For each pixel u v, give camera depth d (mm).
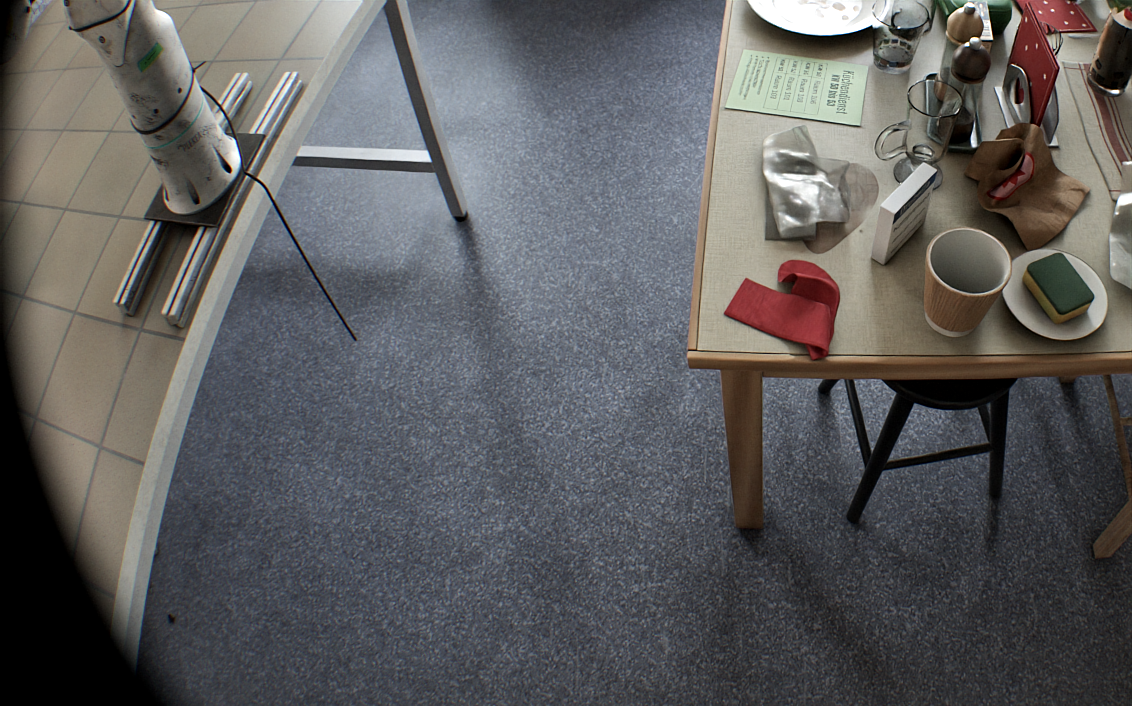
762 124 1227
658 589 1391
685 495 1538
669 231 1993
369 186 1933
